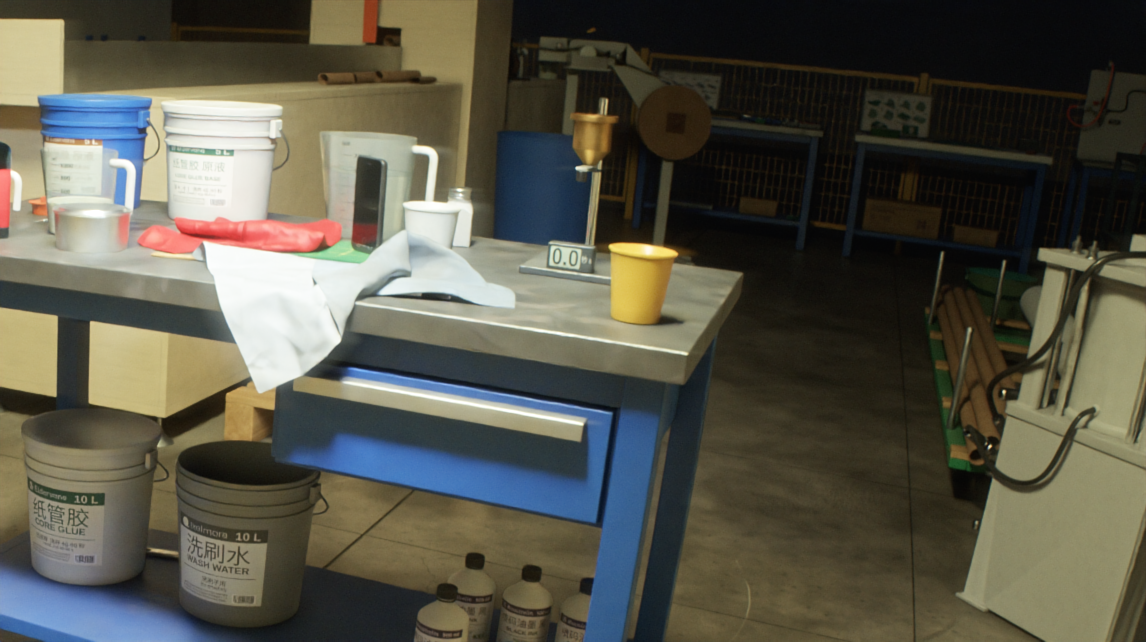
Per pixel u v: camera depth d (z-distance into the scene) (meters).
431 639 2.080
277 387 1.813
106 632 2.279
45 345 3.915
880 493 3.559
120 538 2.441
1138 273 2.326
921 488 3.607
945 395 4.037
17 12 8.859
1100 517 2.449
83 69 3.594
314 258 1.980
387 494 3.493
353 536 3.204
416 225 1.900
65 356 2.700
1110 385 2.450
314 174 4.363
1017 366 2.656
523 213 5.743
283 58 4.677
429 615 2.086
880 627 2.705
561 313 1.652
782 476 3.691
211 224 2.059
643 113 7.004
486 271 1.926
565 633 2.125
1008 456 2.699
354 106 4.565
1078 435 2.496
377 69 5.498
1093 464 2.465
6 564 2.553
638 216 8.566
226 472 2.444
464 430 1.666
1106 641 2.439
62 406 2.737
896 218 7.804
